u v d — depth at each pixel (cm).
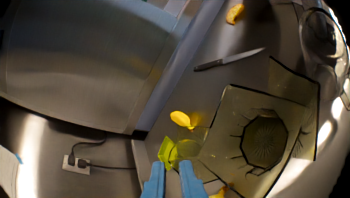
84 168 40.8
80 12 30.2
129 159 57.9
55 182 29.0
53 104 42.8
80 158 43.9
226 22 35.7
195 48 51.7
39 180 24.6
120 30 38.6
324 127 10.3
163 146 46.0
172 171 40.6
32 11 20.1
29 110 41.8
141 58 46.4
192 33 47.7
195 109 39.7
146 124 65.7
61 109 45.3
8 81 26.6
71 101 45.5
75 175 36.8
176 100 49.1
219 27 38.1
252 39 27.0
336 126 7.5
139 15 37.7
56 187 27.8
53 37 30.5
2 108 26.6
